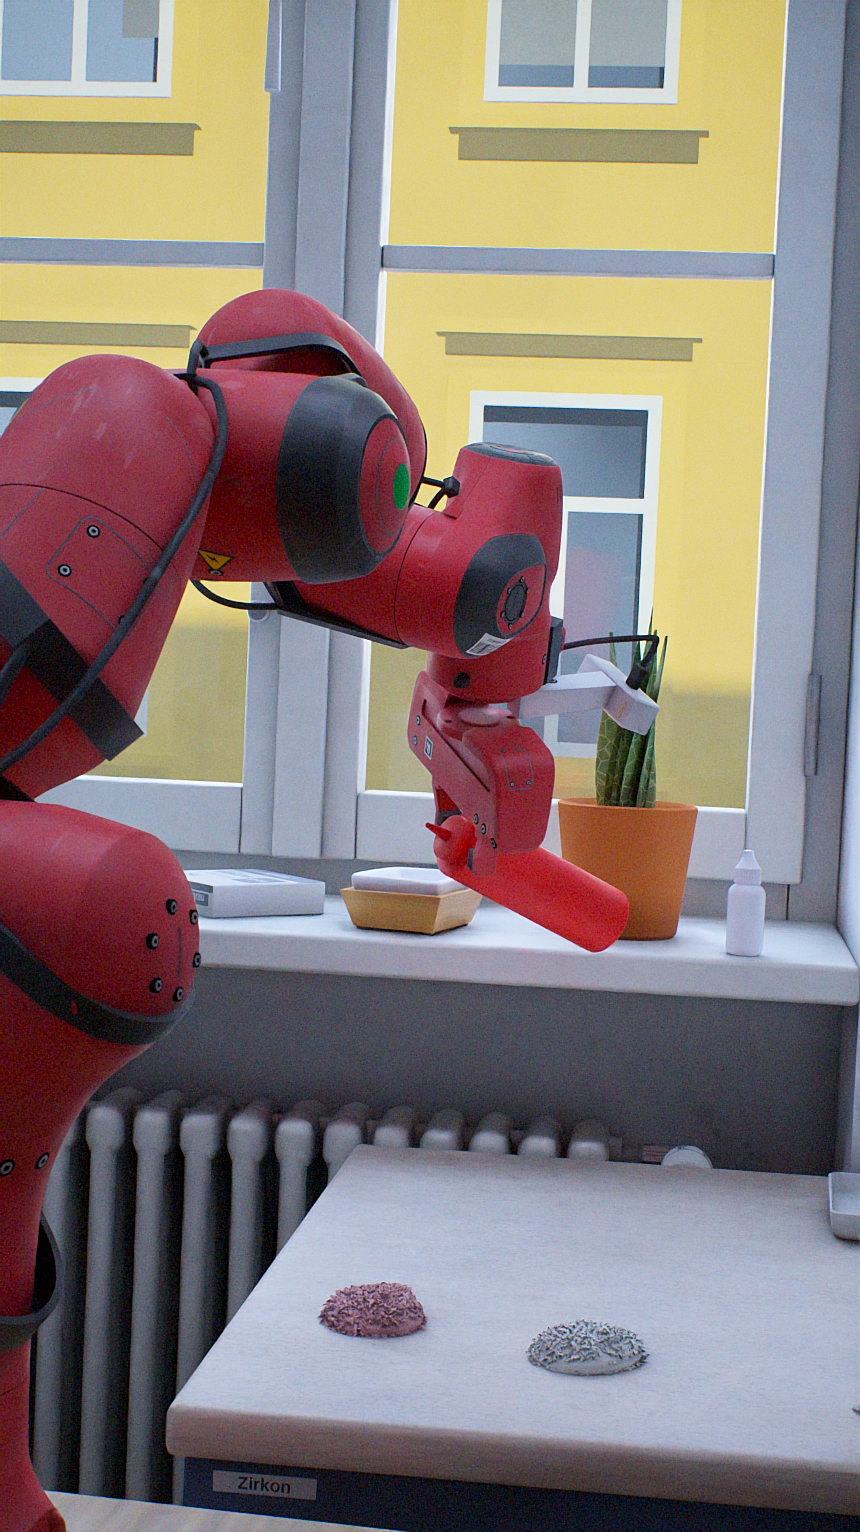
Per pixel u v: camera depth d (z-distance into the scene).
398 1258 1.551
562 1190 1.774
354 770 2.227
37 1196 0.916
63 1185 2.038
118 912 0.850
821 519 2.183
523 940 1.945
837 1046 2.085
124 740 0.986
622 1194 1.769
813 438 2.157
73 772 0.991
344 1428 1.215
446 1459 1.208
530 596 1.514
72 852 0.858
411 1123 2.032
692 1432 1.221
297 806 2.221
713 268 2.174
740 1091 2.098
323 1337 1.363
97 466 0.981
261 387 1.100
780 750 2.174
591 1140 1.981
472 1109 2.130
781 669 2.171
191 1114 2.024
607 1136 2.029
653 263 2.181
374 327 2.205
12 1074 0.862
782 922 2.178
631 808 1.956
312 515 1.076
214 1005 2.156
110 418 0.997
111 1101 2.046
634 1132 2.112
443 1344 1.359
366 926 1.970
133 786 2.255
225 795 2.244
